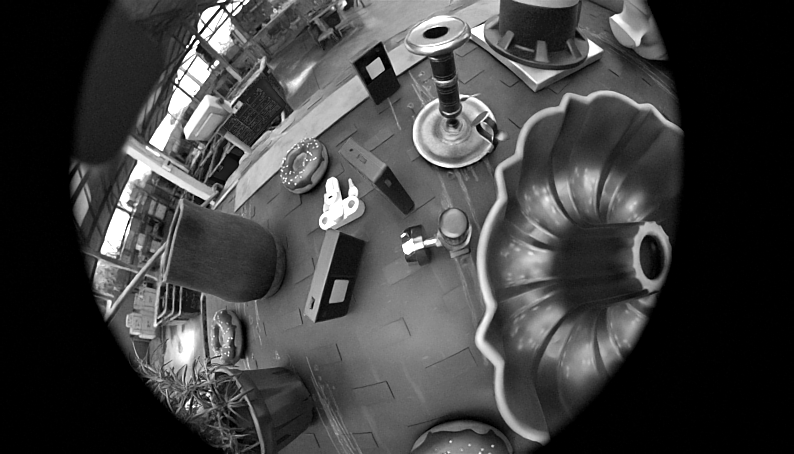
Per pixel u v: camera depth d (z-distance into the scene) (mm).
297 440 114
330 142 359
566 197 144
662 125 50
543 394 60
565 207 142
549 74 199
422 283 185
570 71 192
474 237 184
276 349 204
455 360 130
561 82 202
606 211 112
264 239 246
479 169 215
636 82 127
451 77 171
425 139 264
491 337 79
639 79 124
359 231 246
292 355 192
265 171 414
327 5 2683
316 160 298
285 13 4033
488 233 98
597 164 125
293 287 247
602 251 71
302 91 2327
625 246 53
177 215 180
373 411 125
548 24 172
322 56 2661
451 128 240
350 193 279
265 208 361
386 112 330
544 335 98
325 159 312
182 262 131
